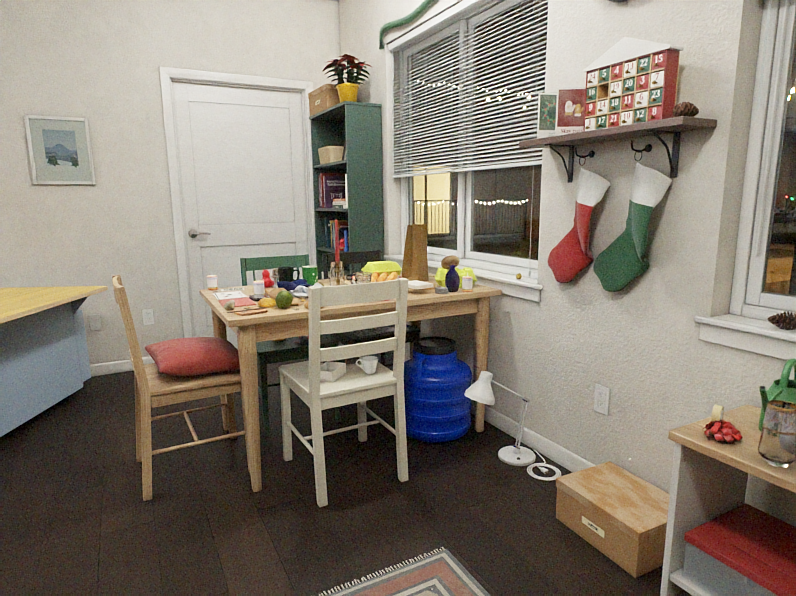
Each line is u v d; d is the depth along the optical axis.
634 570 1.642
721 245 1.648
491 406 2.779
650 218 1.837
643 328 1.906
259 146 3.978
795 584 1.246
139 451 2.410
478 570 1.685
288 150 4.086
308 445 2.134
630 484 1.881
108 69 3.387
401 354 2.139
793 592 1.221
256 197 4.029
